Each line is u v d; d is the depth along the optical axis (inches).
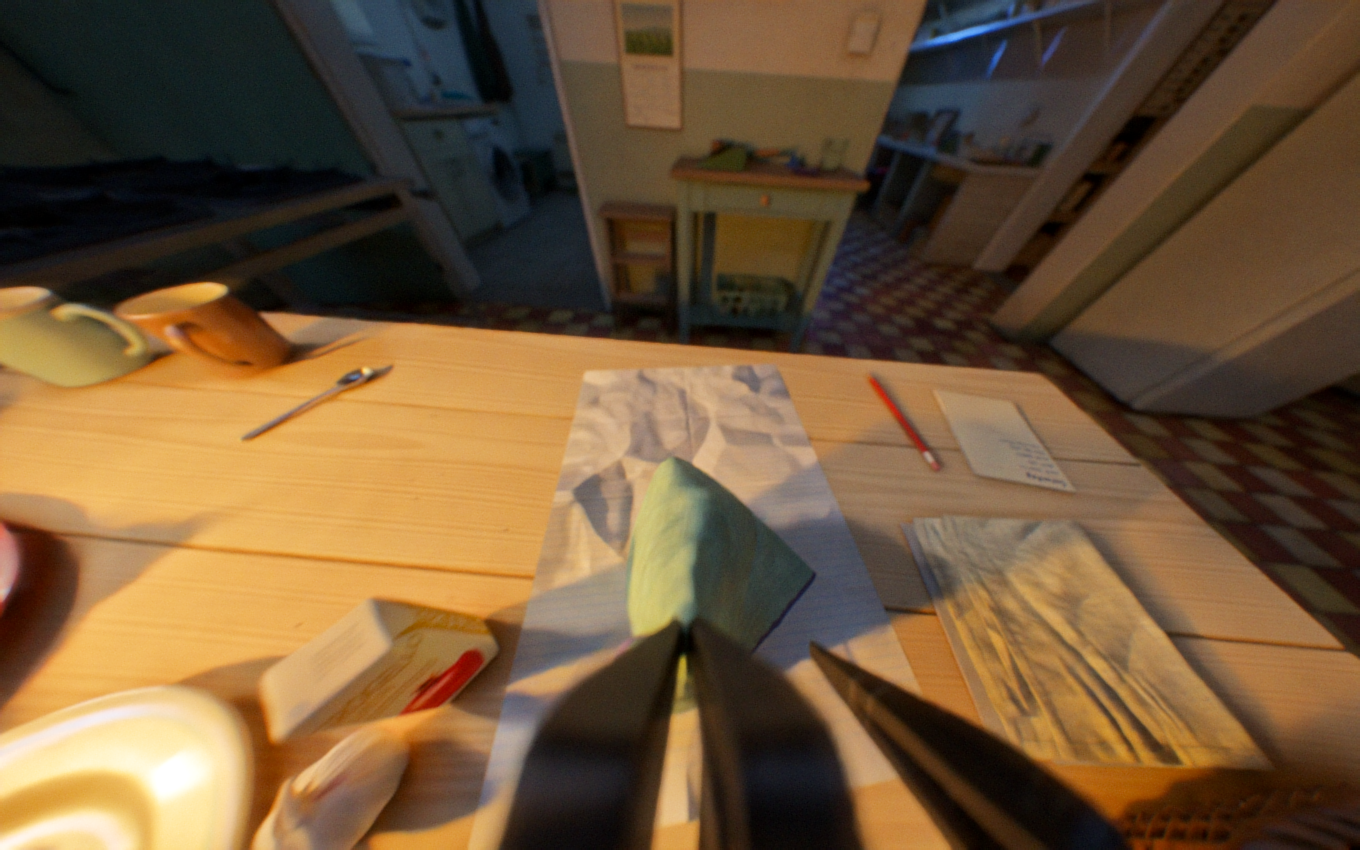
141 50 44.63
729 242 64.64
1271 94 43.87
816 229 59.35
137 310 13.10
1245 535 44.01
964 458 13.73
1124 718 7.74
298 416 13.65
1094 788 7.12
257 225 29.39
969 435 14.49
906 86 169.16
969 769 3.11
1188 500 47.70
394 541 10.19
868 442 14.19
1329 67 41.68
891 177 142.79
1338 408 65.59
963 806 3.56
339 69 51.58
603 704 2.24
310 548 9.92
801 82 46.23
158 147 52.26
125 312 12.66
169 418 13.25
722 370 17.31
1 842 5.85
